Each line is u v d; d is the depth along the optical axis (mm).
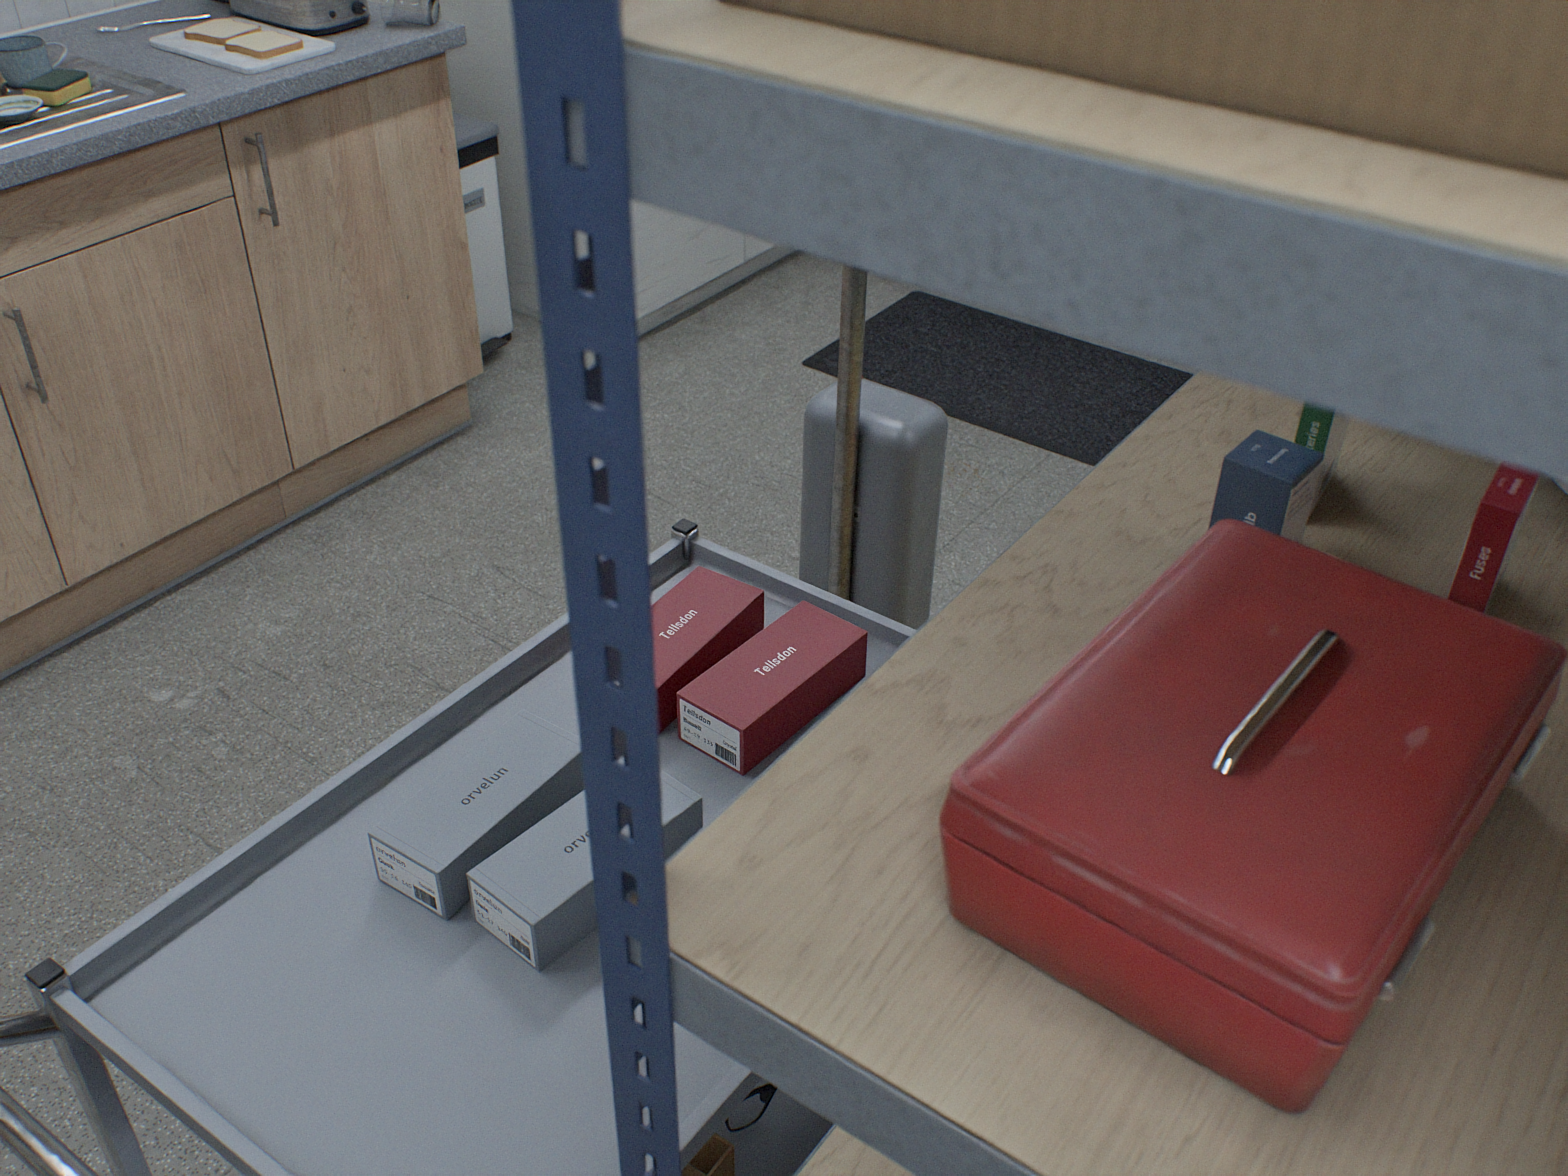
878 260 370
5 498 2471
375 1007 1037
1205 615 648
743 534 3064
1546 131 305
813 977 588
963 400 3531
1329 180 307
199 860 2308
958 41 375
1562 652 638
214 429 2765
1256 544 693
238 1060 1000
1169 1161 523
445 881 1081
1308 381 317
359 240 2885
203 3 2959
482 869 1073
